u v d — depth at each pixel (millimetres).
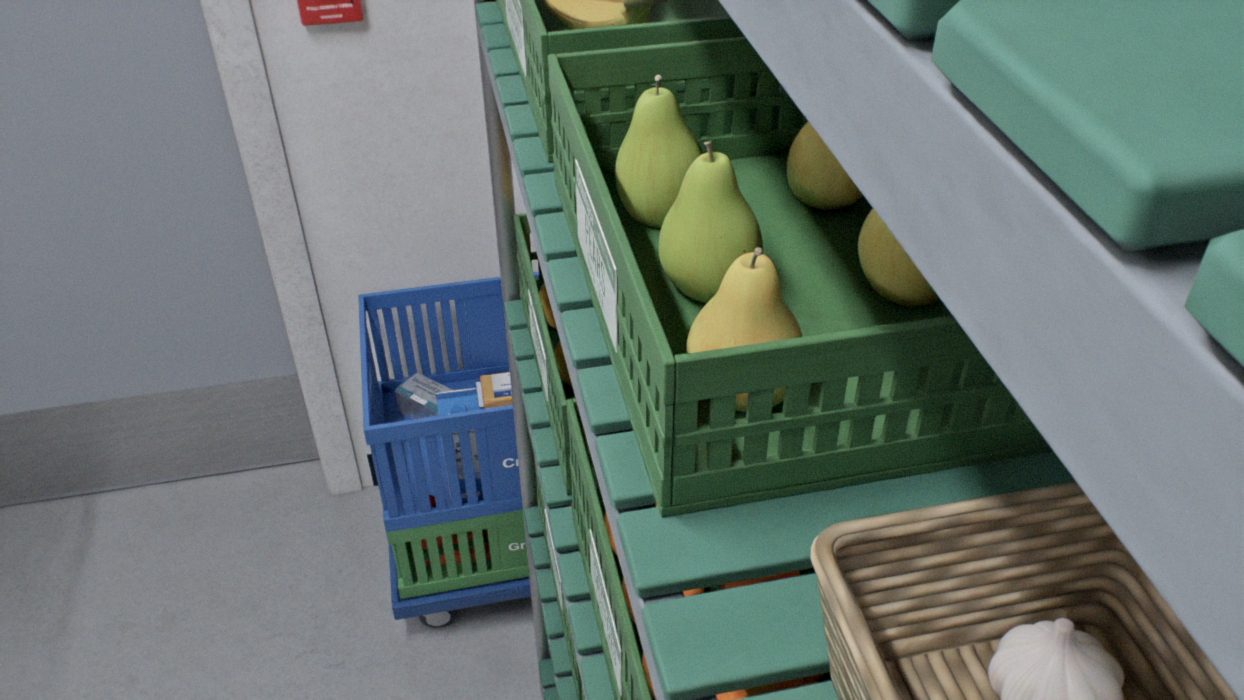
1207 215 120
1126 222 121
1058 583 505
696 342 605
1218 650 117
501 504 1930
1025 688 459
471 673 2066
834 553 447
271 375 2329
